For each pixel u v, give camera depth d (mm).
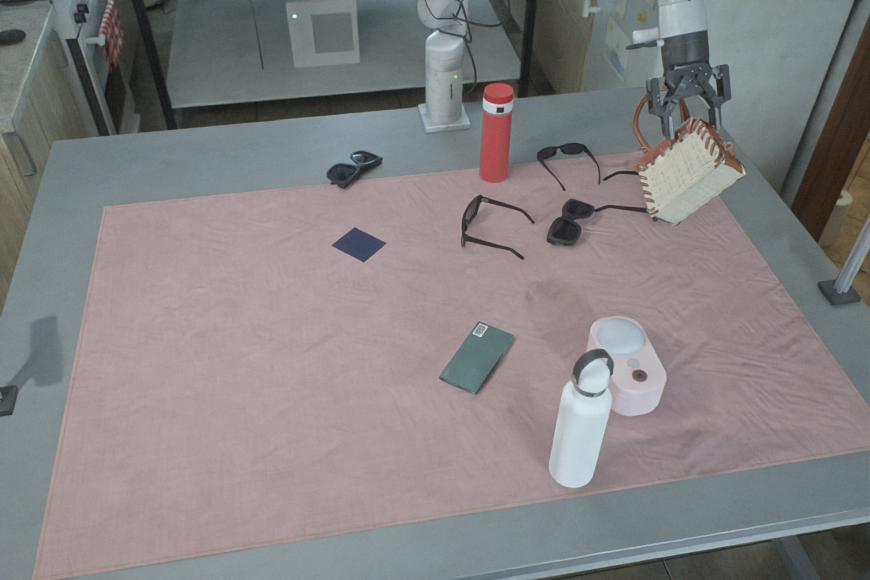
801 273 1611
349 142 1946
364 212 1748
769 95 2534
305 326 1501
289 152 1915
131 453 1296
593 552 1175
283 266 1621
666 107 1299
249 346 1464
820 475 1270
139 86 3800
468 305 1542
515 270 1614
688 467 1279
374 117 2028
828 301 1553
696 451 1301
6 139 2060
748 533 1215
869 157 3389
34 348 1461
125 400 1374
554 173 1854
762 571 2053
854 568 2059
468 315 1522
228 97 3287
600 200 1780
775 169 2766
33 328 1497
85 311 1528
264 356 1447
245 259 1636
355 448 1304
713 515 1219
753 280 1594
